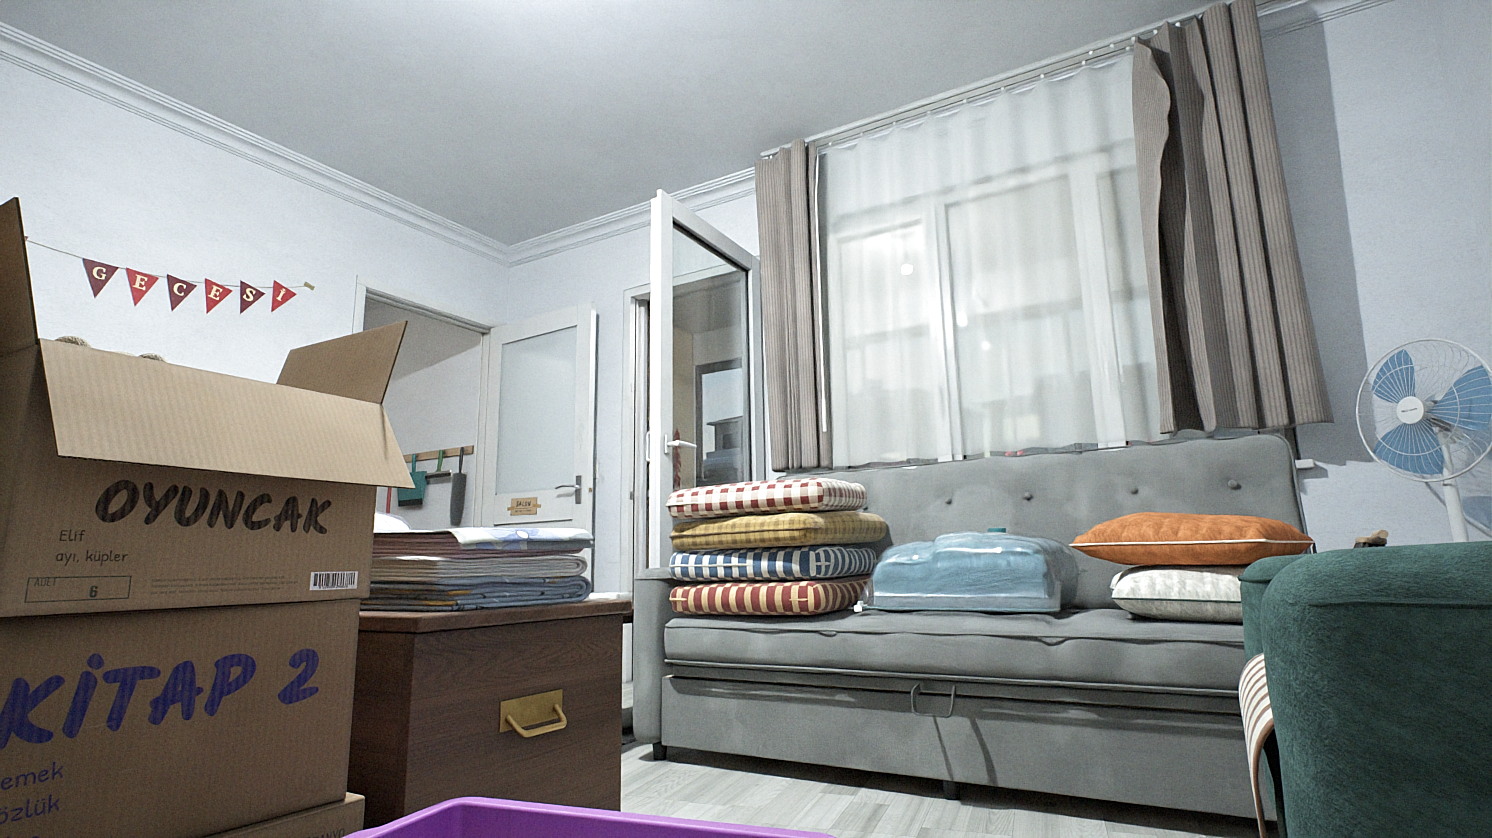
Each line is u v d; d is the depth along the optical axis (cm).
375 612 114.8
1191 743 162.3
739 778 210.2
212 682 85.4
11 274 75.4
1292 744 53.3
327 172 374.3
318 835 92.0
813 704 206.8
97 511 76.7
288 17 272.7
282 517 93.0
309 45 287.4
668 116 338.1
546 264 464.9
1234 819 169.7
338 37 283.5
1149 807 179.0
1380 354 252.3
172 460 76.6
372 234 401.5
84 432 71.4
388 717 105.1
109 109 306.0
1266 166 258.4
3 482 72.3
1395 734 48.6
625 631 392.7
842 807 183.4
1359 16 269.8
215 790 84.3
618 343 425.0
